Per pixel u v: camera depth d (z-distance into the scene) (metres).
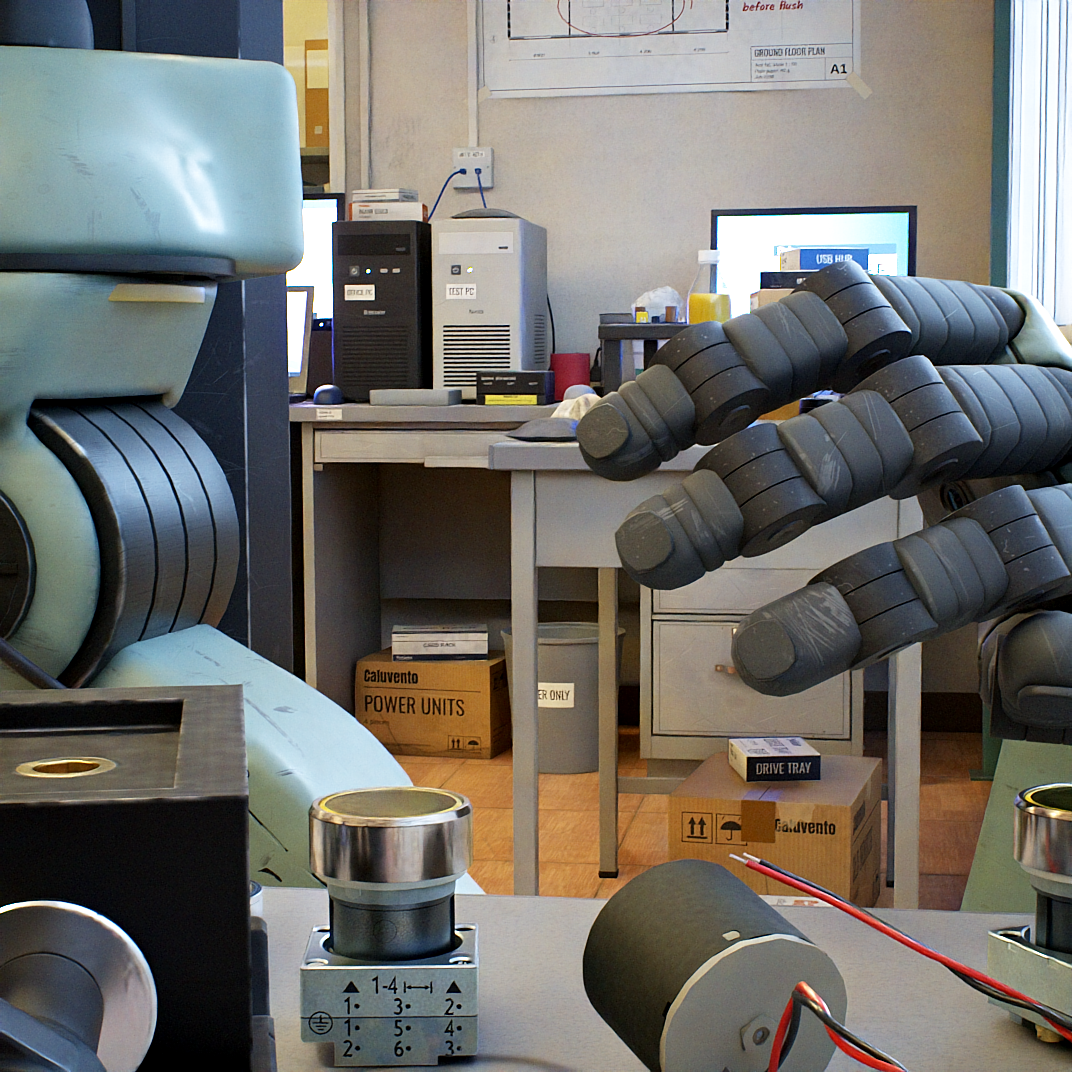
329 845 0.357
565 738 4.269
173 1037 0.232
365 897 0.357
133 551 0.716
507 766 4.367
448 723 4.453
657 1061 0.321
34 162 0.701
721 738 4.108
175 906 0.230
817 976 0.326
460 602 4.873
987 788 4.130
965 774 4.265
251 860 0.710
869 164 4.645
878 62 4.622
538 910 0.454
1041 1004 0.361
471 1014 0.355
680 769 4.156
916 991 0.396
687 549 0.393
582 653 4.243
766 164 4.678
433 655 4.481
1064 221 2.140
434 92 4.774
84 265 0.697
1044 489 0.422
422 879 0.355
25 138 0.704
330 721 0.761
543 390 4.108
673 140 4.704
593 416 0.412
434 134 4.782
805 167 4.666
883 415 0.402
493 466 2.547
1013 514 0.403
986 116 4.598
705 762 3.288
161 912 0.230
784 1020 0.309
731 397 0.407
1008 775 0.652
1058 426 0.437
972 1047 0.364
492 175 4.752
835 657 0.390
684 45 4.676
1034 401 0.433
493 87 4.750
